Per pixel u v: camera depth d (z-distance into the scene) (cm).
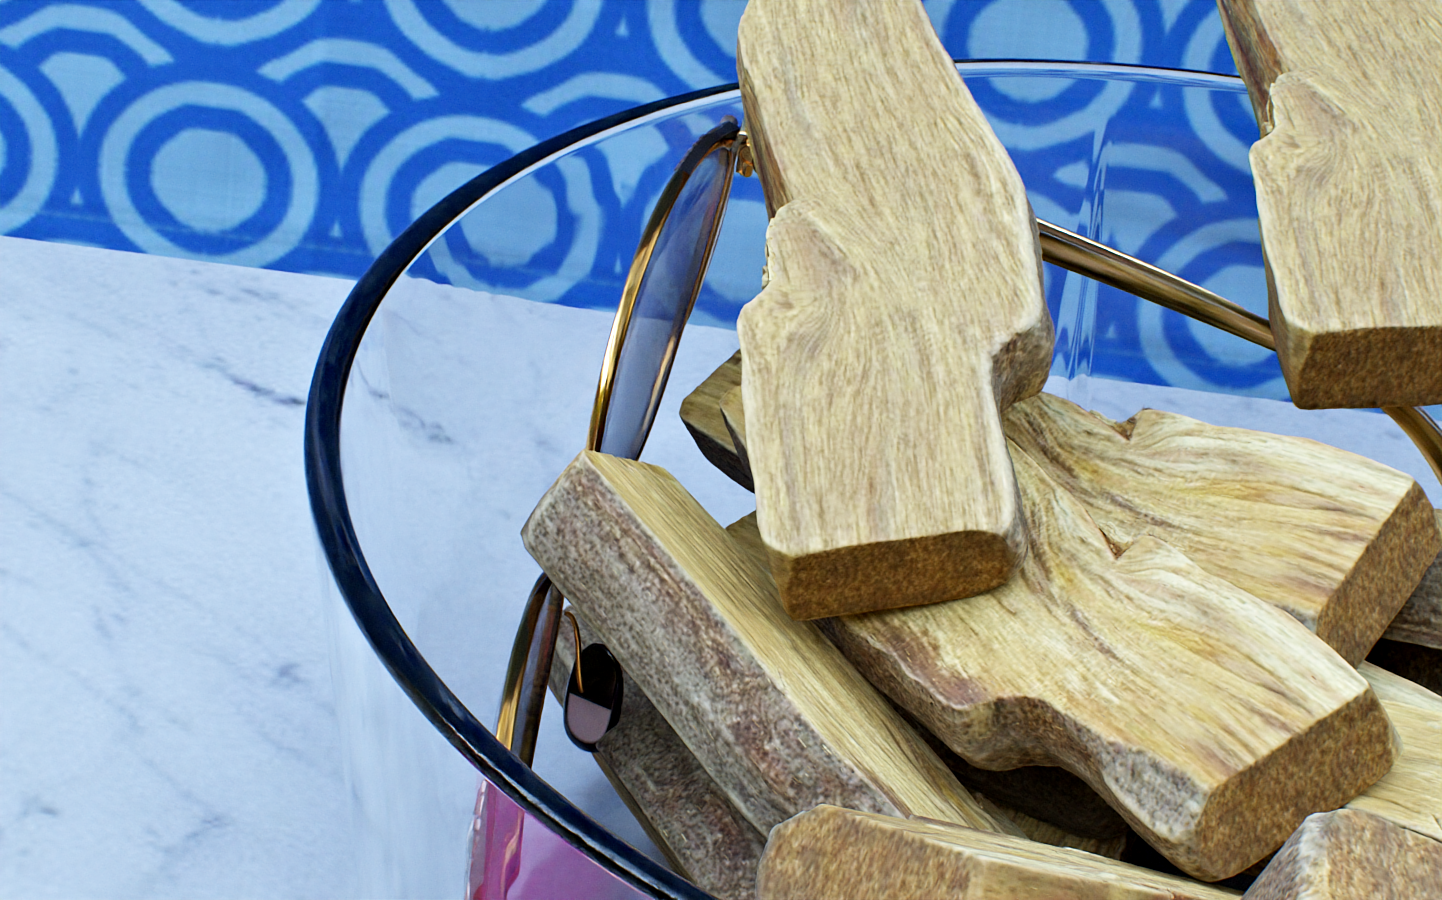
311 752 59.3
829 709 48.8
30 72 69.8
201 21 69.2
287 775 58.8
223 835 57.4
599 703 51.9
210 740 59.3
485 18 68.9
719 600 48.8
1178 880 47.5
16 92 70.0
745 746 48.0
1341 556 51.0
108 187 70.9
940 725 49.2
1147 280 55.0
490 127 70.0
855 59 53.9
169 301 70.2
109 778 58.2
